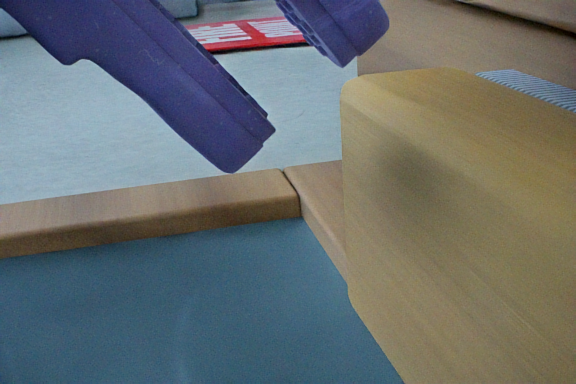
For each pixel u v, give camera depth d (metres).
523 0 0.133
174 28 0.104
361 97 0.138
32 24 0.094
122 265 0.220
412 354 0.126
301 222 0.242
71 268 0.220
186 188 0.255
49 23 0.095
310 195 0.243
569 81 0.140
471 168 0.096
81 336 0.184
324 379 0.162
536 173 0.087
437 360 0.115
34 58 0.687
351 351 0.172
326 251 0.221
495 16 0.164
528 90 0.137
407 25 0.216
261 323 0.186
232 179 0.261
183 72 0.108
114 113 0.476
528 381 0.086
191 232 0.240
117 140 0.419
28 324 0.190
